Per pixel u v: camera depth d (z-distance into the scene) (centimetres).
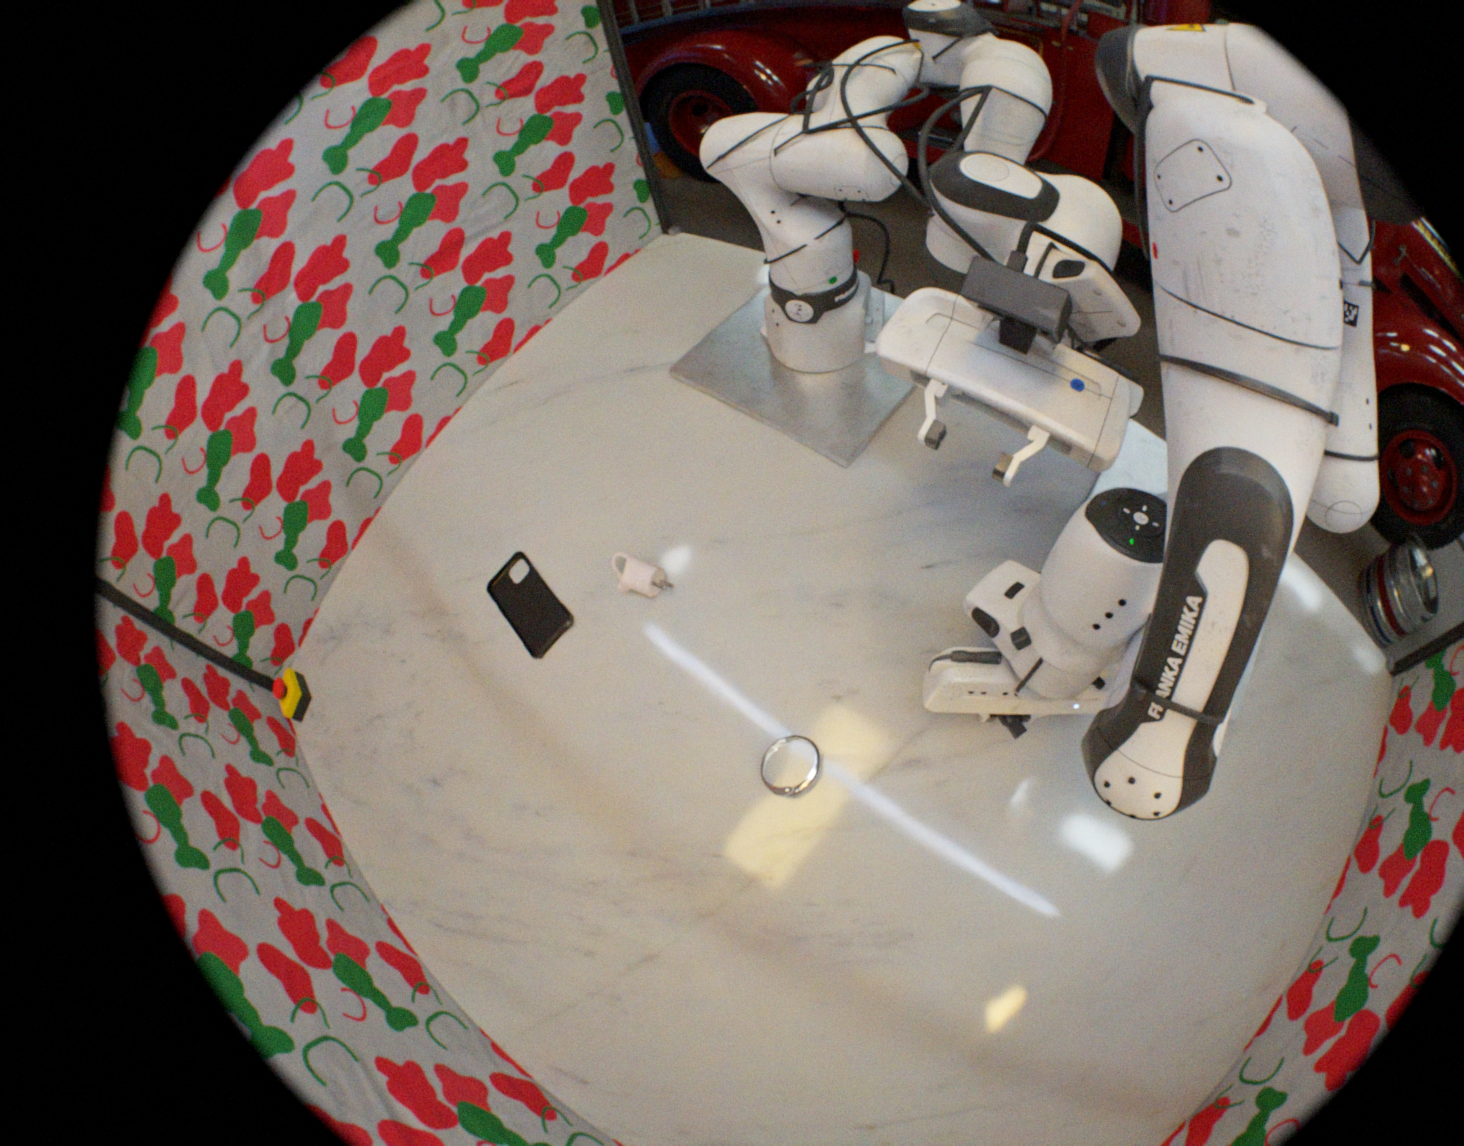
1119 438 33.9
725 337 80.2
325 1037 18.4
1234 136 8.2
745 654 63.3
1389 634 115.7
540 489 74.6
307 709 64.6
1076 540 32.3
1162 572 21.9
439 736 61.9
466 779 59.5
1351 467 23.9
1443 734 29.2
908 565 65.8
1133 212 149.5
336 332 49.7
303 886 37.1
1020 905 50.5
